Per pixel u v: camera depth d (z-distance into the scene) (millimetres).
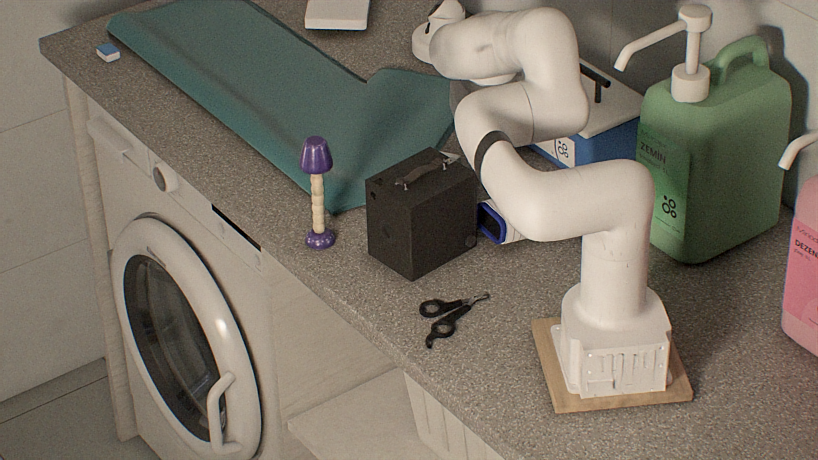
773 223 2444
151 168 2891
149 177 2926
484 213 2458
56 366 3626
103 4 3289
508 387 2199
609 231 2079
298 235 2475
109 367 3369
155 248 2890
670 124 2298
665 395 2159
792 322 2235
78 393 3597
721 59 2307
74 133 3064
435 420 2620
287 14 3001
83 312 3603
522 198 2033
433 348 2265
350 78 2806
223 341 2815
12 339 3525
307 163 2364
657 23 2598
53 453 3452
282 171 2598
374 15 2991
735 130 2293
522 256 2421
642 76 2672
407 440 2716
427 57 2847
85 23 2994
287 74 2818
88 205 3153
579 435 2124
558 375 2192
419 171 2362
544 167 2599
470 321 2308
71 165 3415
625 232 2070
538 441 2117
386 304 2342
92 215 3169
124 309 3133
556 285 2366
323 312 2698
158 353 3155
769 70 2347
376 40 2921
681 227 2355
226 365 2823
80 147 3085
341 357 2769
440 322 2299
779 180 2406
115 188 3075
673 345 2234
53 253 3487
